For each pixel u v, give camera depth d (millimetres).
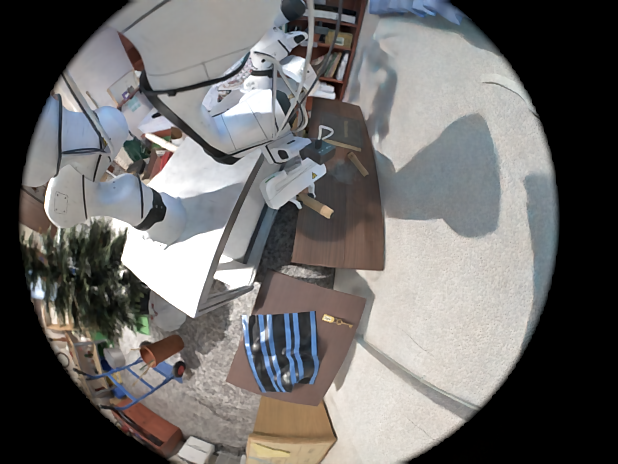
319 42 825
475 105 108
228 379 364
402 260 420
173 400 600
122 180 198
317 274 1220
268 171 1130
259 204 1035
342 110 820
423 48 173
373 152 724
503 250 87
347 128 704
